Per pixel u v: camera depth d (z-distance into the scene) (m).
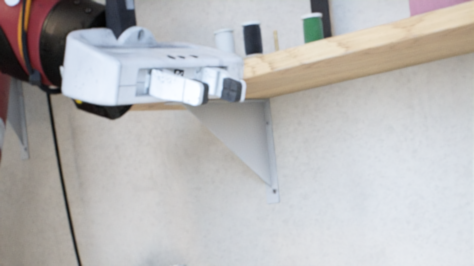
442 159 1.471
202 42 1.727
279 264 1.666
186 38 1.748
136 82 1.036
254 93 1.563
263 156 1.649
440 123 1.468
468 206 1.452
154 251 1.836
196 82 1.043
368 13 1.526
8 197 2.073
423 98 1.481
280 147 1.645
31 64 1.143
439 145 1.472
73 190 1.953
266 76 1.395
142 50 1.085
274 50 1.637
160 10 1.779
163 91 1.050
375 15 1.519
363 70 1.463
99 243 1.921
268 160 1.657
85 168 1.927
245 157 1.621
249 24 1.478
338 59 1.325
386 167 1.529
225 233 1.731
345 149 1.570
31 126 2.012
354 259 1.577
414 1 1.274
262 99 1.639
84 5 1.127
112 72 1.011
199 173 1.755
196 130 1.751
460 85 1.444
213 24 1.709
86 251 1.945
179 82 1.048
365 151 1.549
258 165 1.641
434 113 1.473
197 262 1.775
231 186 1.714
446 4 1.250
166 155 1.799
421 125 1.487
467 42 1.324
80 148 1.931
